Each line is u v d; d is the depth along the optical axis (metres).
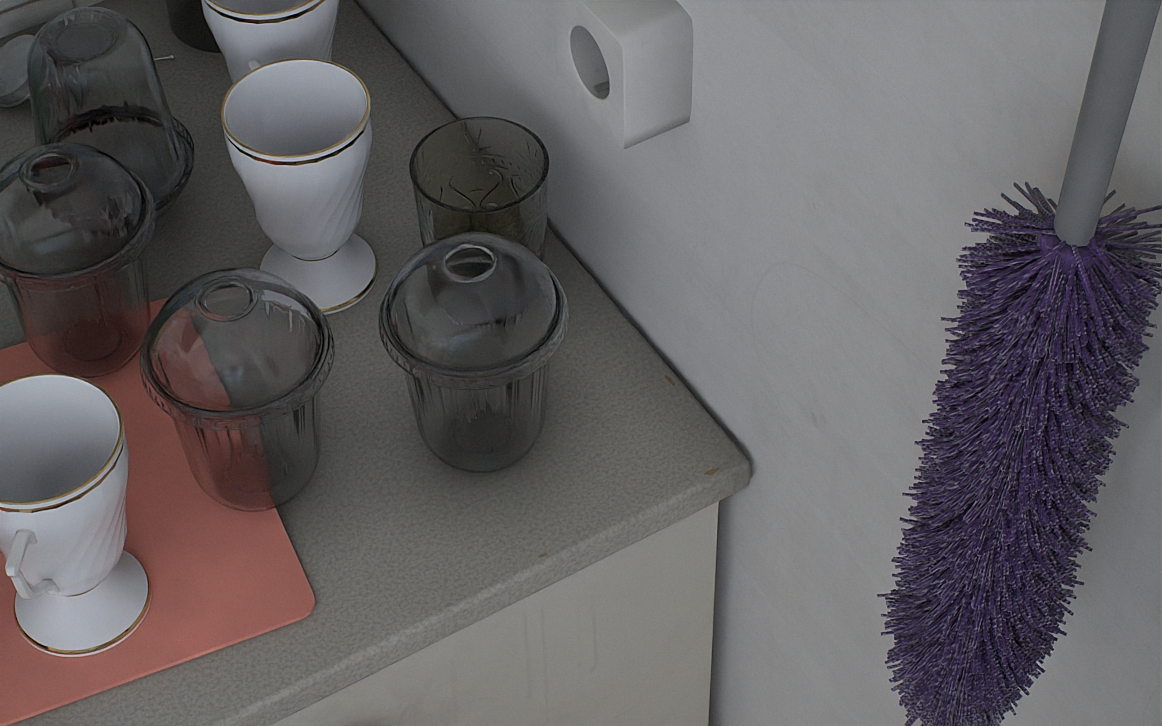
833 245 1.076
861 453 1.137
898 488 1.116
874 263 1.048
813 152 1.058
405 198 1.401
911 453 1.089
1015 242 0.812
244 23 1.327
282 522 1.225
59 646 1.161
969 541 0.877
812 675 1.305
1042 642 0.930
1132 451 0.918
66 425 1.141
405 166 1.421
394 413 1.278
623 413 1.276
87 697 1.149
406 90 1.471
